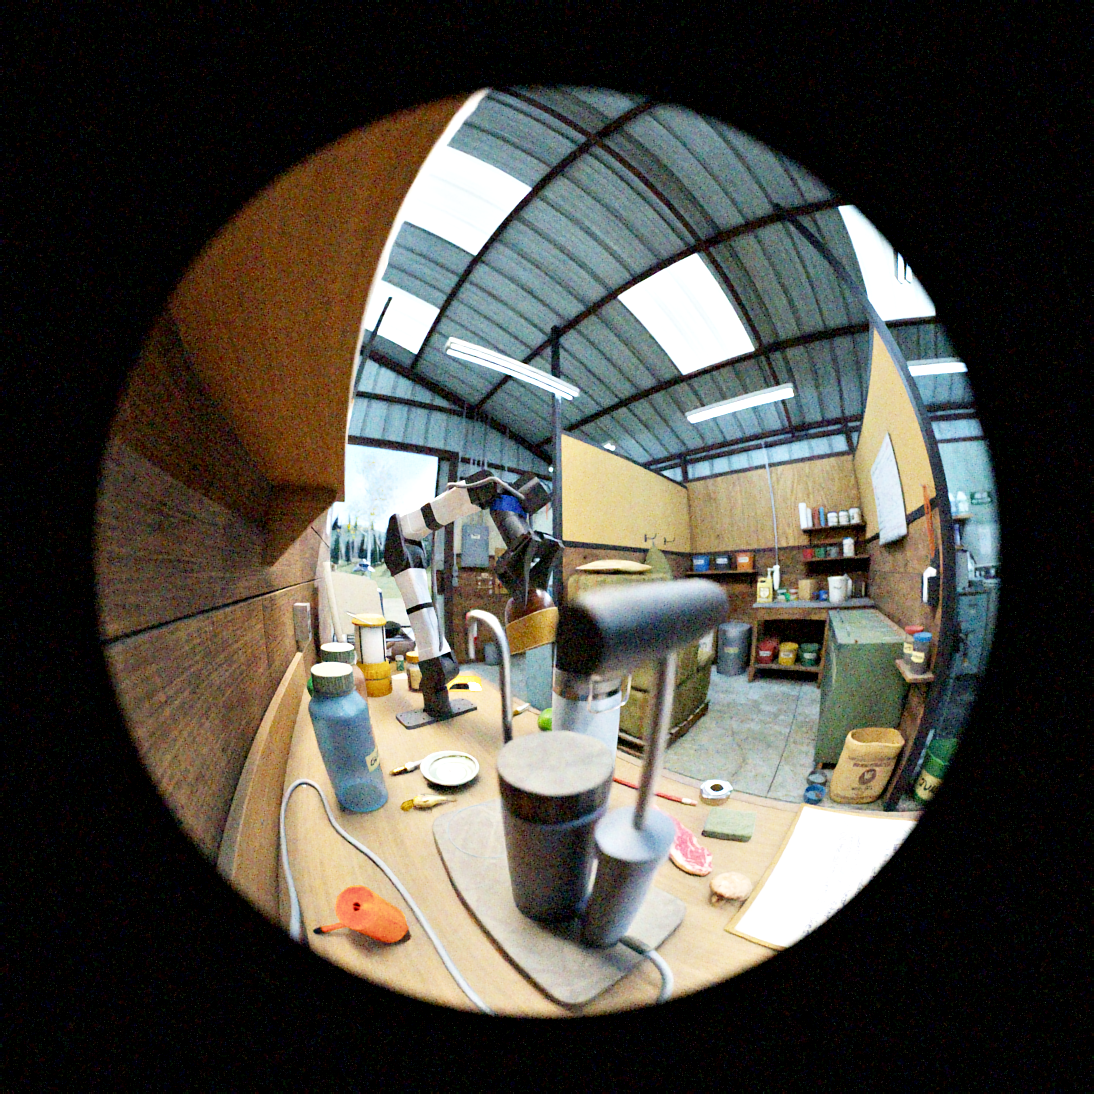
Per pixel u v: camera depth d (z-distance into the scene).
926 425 0.328
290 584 0.603
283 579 0.525
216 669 0.152
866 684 0.733
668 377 2.765
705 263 1.352
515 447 4.575
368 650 0.637
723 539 3.406
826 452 2.219
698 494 3.715
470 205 1.197
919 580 0.560
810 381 1.841
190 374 0.067
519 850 0.121
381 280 1.987
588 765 0.145
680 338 2.220
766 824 0.178
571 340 2.677
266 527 0.367
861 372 1.289
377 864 0.149
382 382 3.227
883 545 1.193
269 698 0.310
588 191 1.017
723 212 0.804
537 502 0.560
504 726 0.197
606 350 2.689
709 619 0.107
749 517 3.108
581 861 0.117
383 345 3.018
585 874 0.118
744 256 1.094
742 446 3.141
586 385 3.296
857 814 0.093
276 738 0.250
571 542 2.379
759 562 2.983
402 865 0.162
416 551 0.637
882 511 1.129
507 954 0.065
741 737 1.511
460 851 0.192
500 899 0.130
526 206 1.217
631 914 0.076
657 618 0.081
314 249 0.053
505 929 0.093
